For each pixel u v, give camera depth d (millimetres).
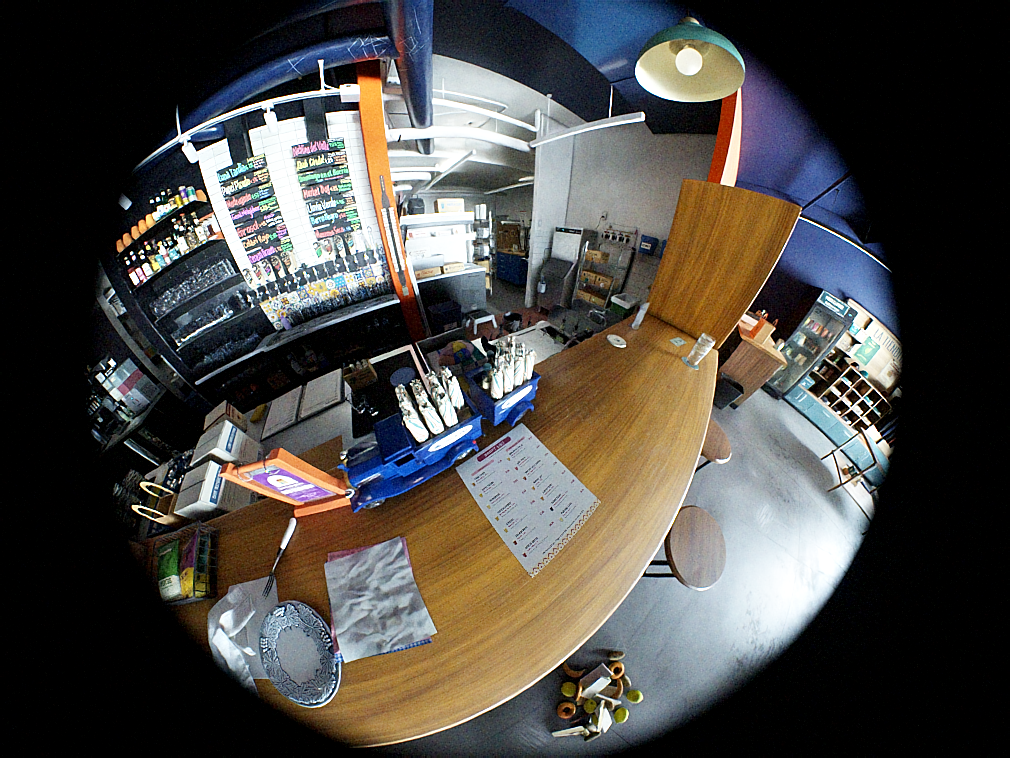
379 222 1304
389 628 141
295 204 913
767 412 1354
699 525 385
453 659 116
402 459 366
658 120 796
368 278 1715
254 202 651
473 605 189
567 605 180
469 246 2767
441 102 958
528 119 1566
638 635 382
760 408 1433
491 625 163
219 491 216
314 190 901
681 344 798
